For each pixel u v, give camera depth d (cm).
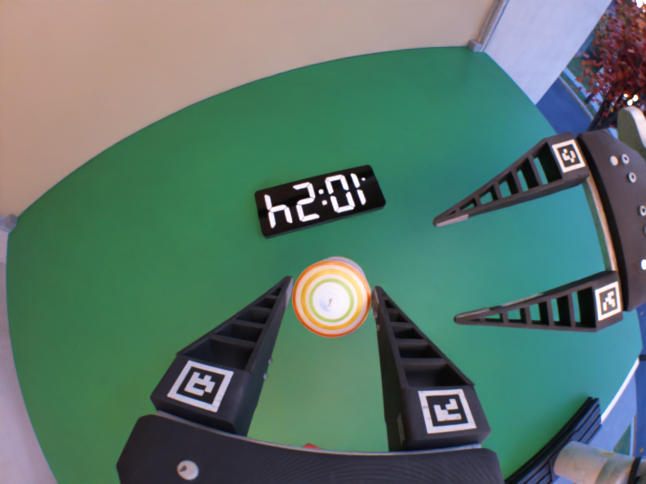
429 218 51.5
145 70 44.5
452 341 43.9
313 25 53.3
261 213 49.3
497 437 36.8
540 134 61.7
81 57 31.5
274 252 48.8
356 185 51.5
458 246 49.8
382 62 67.0
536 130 62.1
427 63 68.2
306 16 50.1
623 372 37.7
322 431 38.7
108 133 53.0
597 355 40.7
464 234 50.6
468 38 70.6
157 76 47.8
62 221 49.9
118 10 28.3
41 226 49.2
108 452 32.8
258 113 59.4
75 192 52.6
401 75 65.3
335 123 58.5
